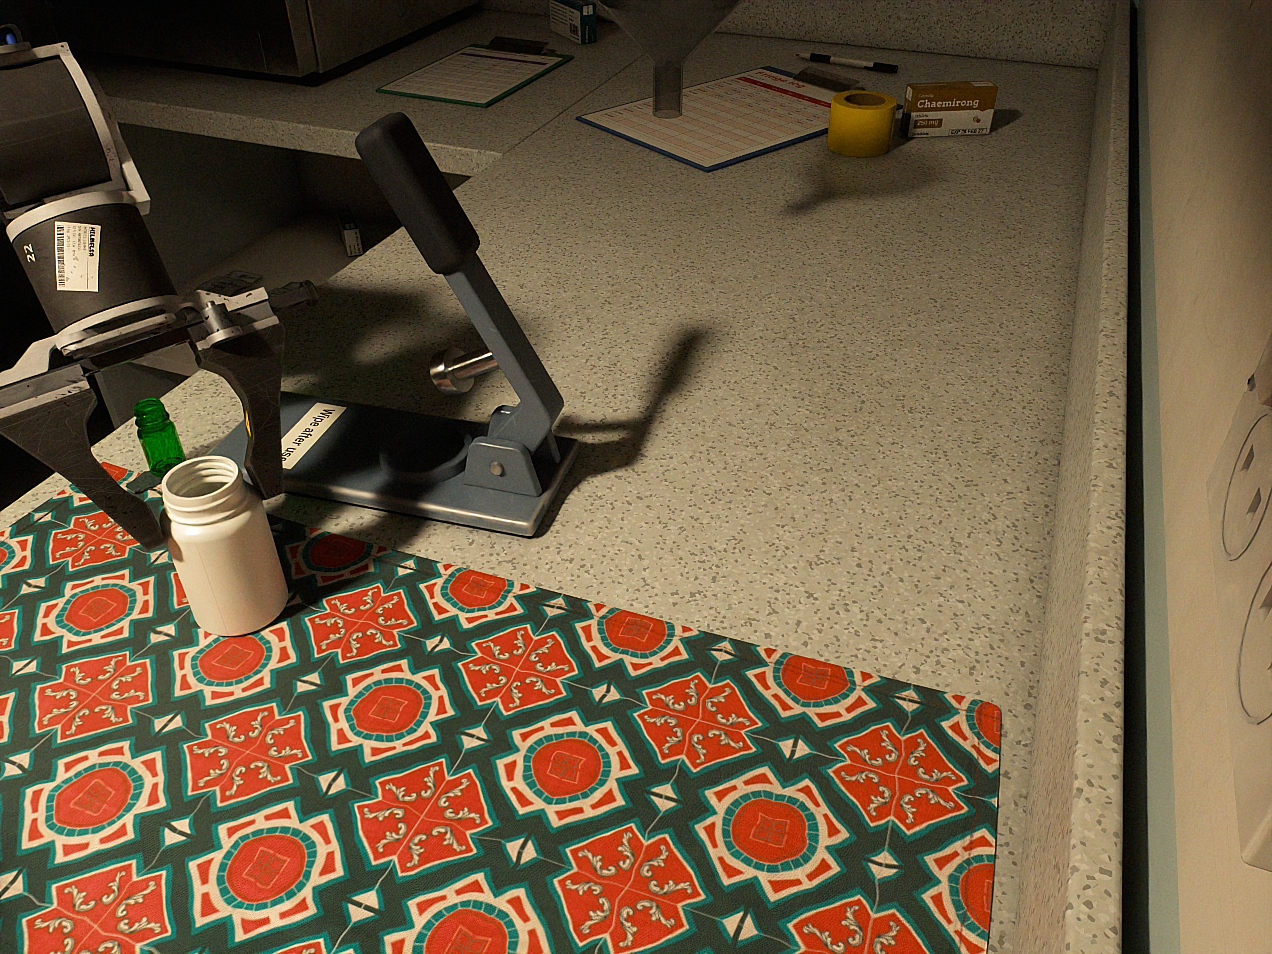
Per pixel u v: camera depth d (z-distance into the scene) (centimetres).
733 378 71.4
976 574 55.2
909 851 41.7
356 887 40.4
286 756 45.5
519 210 95.5
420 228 50.6
